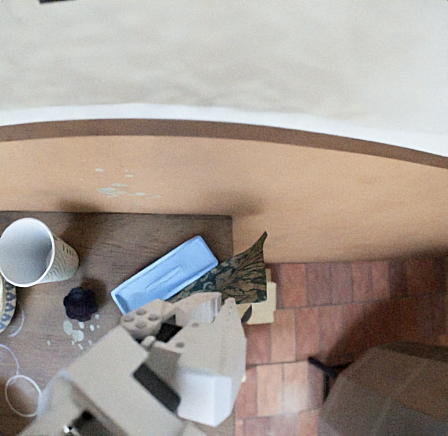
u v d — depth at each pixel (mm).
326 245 745
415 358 691
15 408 307
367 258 1147
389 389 643
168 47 123
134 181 293
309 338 1140
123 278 383
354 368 858
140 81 146
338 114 178
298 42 120
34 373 328
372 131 195
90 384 84
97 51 120
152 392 102
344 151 230
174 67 137
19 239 299
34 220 279
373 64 129
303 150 231
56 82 137
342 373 877
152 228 407
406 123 180
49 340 344
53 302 359
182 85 152
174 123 191
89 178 279
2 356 324
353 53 123
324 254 943
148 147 223
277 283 1181
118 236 397
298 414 1048
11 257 288
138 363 106
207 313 195
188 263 383
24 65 119
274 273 1190
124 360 102
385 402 613
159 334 141
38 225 296
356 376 808
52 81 136
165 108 173
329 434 740
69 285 369
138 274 354
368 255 1032
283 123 192
